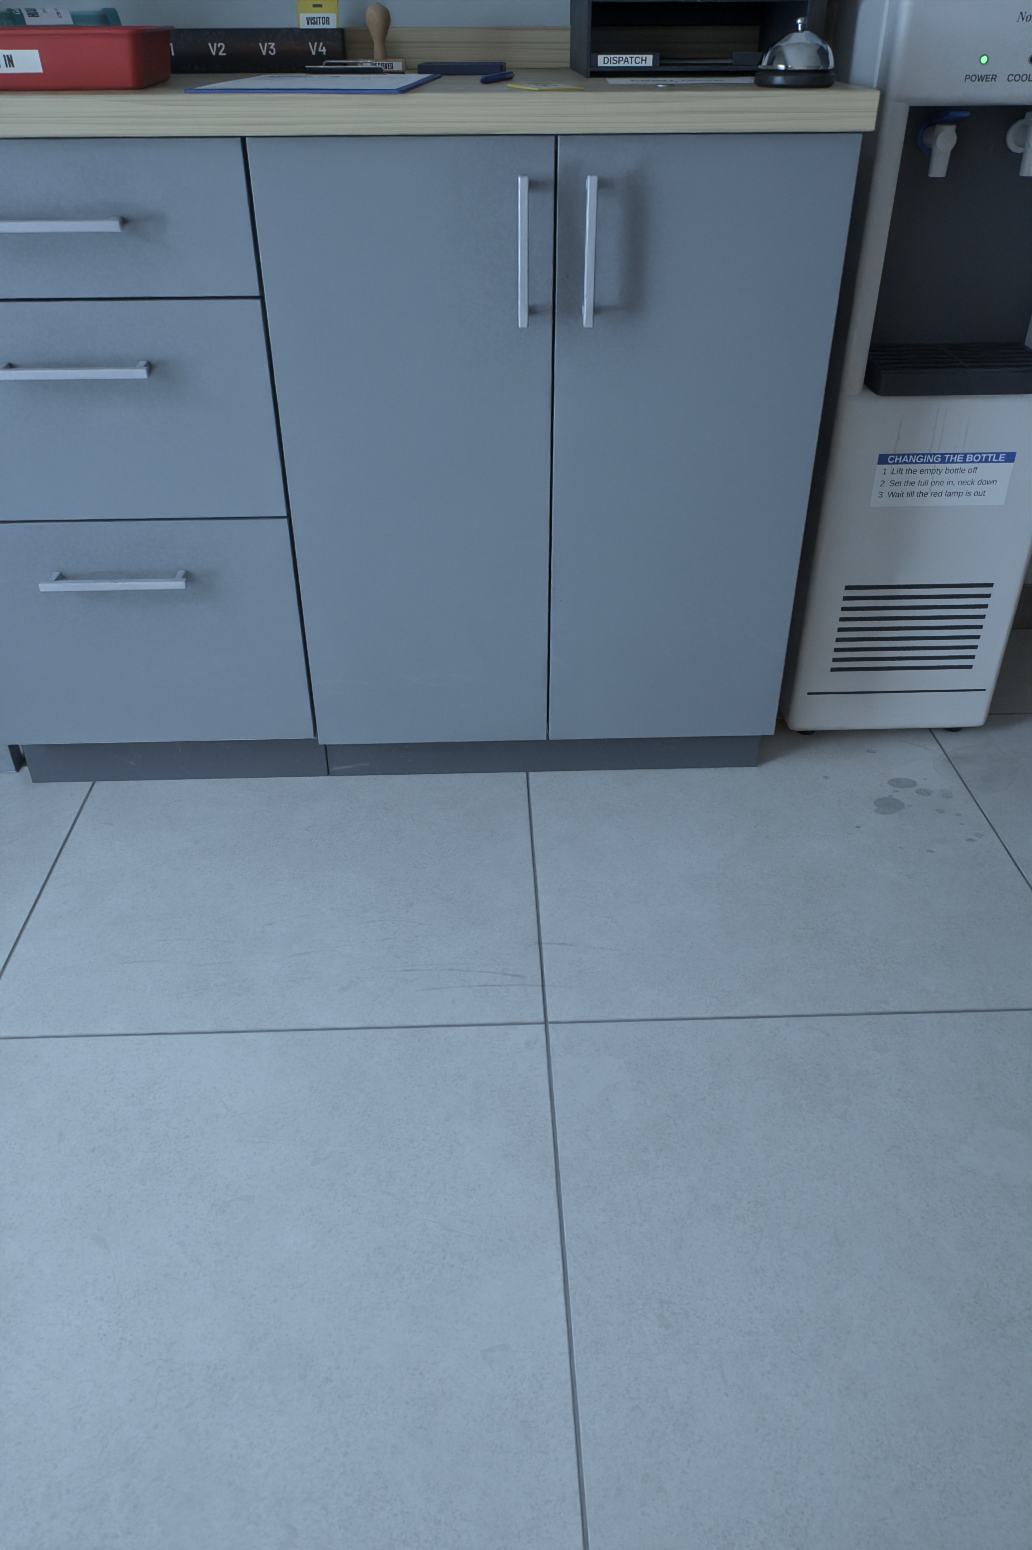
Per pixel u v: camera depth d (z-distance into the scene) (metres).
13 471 1.375
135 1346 0.992
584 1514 0.881
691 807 1.657
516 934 1.431
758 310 1.300
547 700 1.681
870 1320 1.009
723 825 1.620
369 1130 1.182
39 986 1.357
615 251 1.259
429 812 1.649
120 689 1.549
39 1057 1.266
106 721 1.577
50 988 1.355
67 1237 1.080
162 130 1.161
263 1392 0.959
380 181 1.212
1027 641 2.086
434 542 1.445
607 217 1.240
